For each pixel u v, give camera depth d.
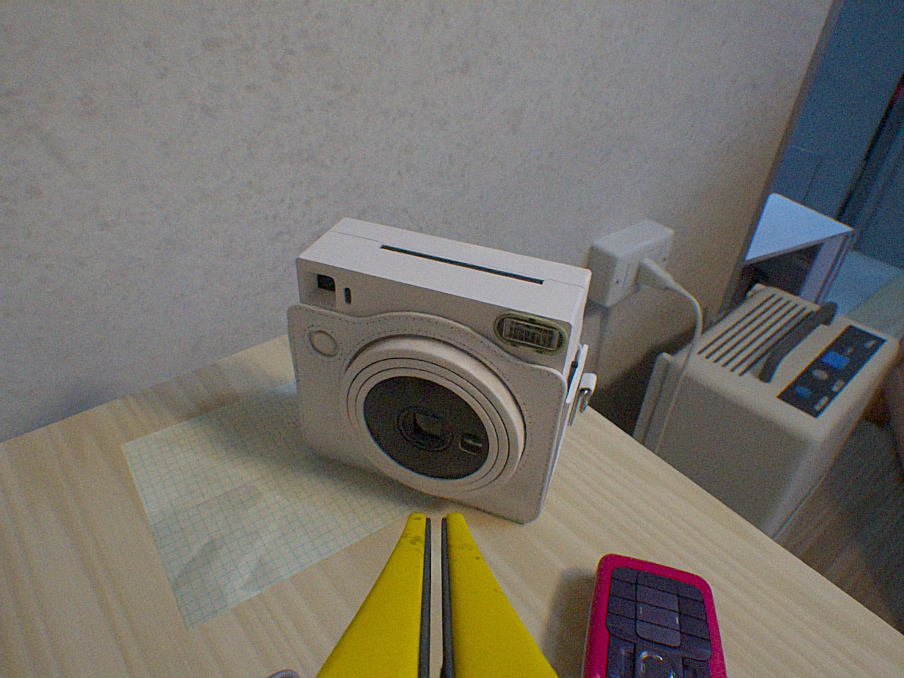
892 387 1.427
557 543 0.310
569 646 0.269
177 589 0.283
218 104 0.433
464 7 0.520
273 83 0.450
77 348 0.455
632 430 1.250
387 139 0.536
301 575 0.291
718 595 0.291
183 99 0.417
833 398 0.803
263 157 0.473
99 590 0.282
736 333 0.910
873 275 2.107
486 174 0.633
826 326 0.934
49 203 0.398
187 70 0.410
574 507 0.328
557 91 0.639
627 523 0.322
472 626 0.095
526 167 0.666
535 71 0.606
